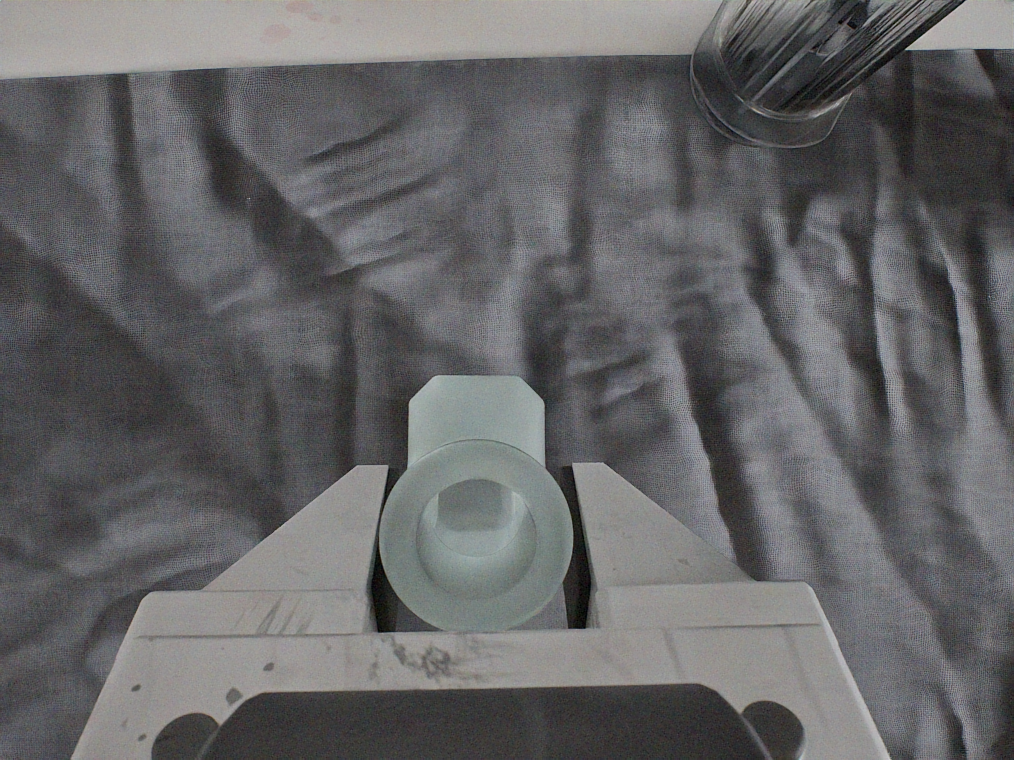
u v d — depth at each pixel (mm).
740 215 236
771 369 236
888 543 237
